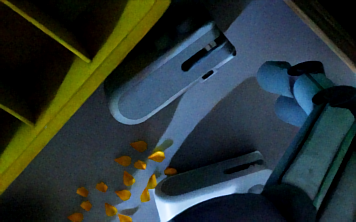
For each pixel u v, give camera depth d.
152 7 0.354
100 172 0.458
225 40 0.393
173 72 0.390
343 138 0.179
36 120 0.383
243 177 0.453
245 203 0.145
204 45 0.386
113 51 0.362
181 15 0.391
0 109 0.409
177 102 0.443
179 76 0.393
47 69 0.395
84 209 0.472
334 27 0.304
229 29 0.423
